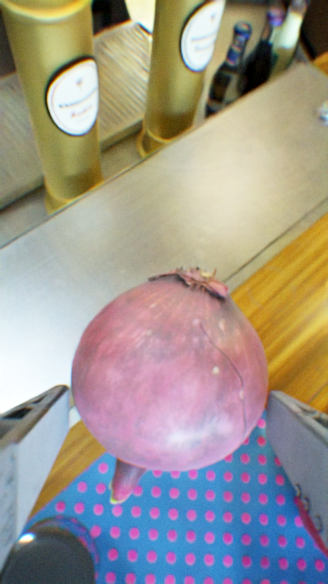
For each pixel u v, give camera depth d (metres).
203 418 0.115
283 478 0.402
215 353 0.119
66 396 0.138
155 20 0.487
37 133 0.470
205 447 0.120
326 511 0.093
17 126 0.659
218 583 0.361
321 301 0.488
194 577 0.361
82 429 0.401
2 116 0.695
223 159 0.557
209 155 0.558
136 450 0.120
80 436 0.398
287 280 0.494
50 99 0.406
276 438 0.133
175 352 0.116
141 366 0.116
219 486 0.393
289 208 0.536
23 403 0.117
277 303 0.480
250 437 0.414
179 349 0.117
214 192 0.533
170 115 0.591
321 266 0.508
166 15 0.464
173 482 0.390
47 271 0.462
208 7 0.448
